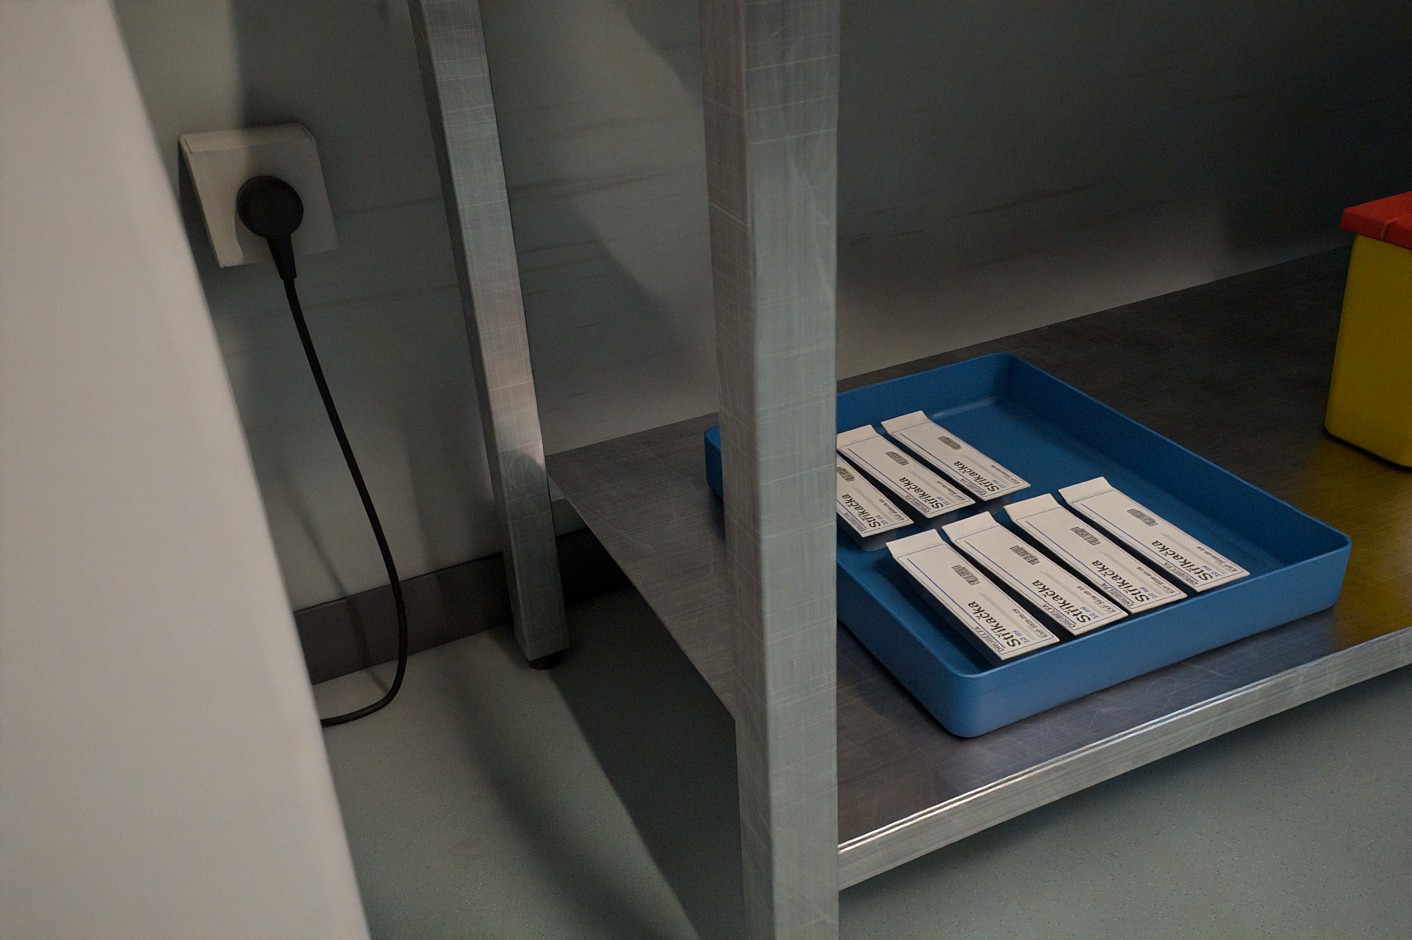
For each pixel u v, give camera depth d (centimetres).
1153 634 78.1
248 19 90.5
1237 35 130.4
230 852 42.7
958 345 132.2
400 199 100.1
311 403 104.1
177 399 35.4
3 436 34.0
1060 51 121.7
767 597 57.3
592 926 90.3
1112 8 122.2
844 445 102.3
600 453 108.4
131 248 33.3
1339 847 94.6
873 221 120.6
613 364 114.8
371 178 98.4
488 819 99.6
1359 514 95.1
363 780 104.2
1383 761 102.0
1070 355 121.2
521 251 106.2
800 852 66.1
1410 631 84.0
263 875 43.7
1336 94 139.9
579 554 121.7
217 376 36.0
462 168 91.4
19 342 33.2
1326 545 85.3
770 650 58.8
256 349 100.3
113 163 32.4
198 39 89.8
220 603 38.6
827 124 48.0
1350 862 93.5
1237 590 79.7
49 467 34.8
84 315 33.5
